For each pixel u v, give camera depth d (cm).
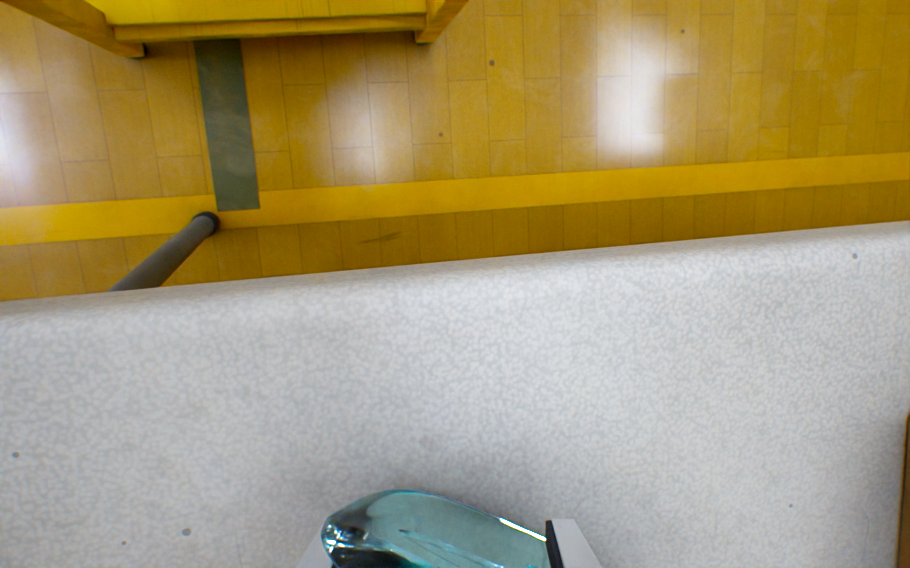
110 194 83.0
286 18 69.9
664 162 99.9
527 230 97.2
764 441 23.3
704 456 22.9
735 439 23.0
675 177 100.8
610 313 20.7
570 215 98.2
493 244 96.4
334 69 85.9
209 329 17.9
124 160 82.5
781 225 107.3
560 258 21.8
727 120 100.9
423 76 88.8
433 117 90.3
